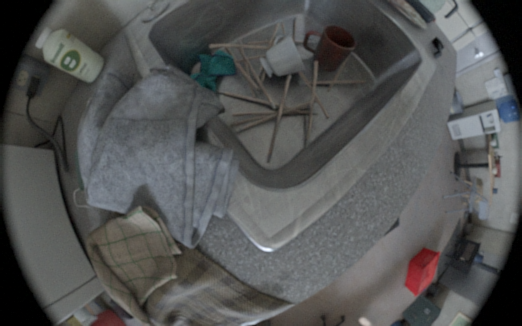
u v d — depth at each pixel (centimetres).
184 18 18.6
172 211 12.3
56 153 14.4
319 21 32.0
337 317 98.8
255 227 13.7
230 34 29.6
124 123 9.7
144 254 12.2
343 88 31.9
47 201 8.2
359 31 25.2
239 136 31.4
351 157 14.0
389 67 25.5
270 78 31.9
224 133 21.2
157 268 12.5
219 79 32.0
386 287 99.7
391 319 95.5
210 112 13.5
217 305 13.3
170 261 12.2
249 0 22.1
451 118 98.3
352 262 13.8
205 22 22.4
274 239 13.6
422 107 14.5
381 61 26.7
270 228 13.7
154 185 11.7
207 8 19.3
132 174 10.7
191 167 11.8
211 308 13.3
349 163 14.0
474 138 70.5
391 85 20.3
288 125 31.5
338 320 98.5
